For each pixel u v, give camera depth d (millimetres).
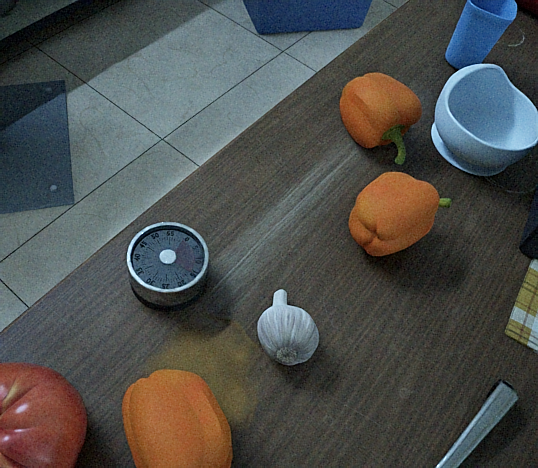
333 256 511
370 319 480
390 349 466
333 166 574
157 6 1895
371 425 427
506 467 421
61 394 345
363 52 693
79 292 455
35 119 1510
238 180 546
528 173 613
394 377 453
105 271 470
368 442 419
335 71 663
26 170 1408
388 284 503
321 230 526
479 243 545
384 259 518
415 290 503
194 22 1870
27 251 1293
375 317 482
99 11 1838
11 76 1609
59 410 337
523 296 515
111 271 471
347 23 1934
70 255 1304
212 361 438
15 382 340
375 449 417
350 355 458
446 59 705
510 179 603
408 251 527
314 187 555
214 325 456
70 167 1433
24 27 1554
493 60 729
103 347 432
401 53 704
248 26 1899
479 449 427
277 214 529
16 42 1563
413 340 474
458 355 472
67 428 338
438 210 562
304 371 445
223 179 544
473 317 496
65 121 1520
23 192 1369
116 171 1463
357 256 515
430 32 742
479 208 572
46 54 1683
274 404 426
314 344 418
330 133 601
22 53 1672
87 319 443
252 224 519
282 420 420
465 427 436
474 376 463
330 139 596
